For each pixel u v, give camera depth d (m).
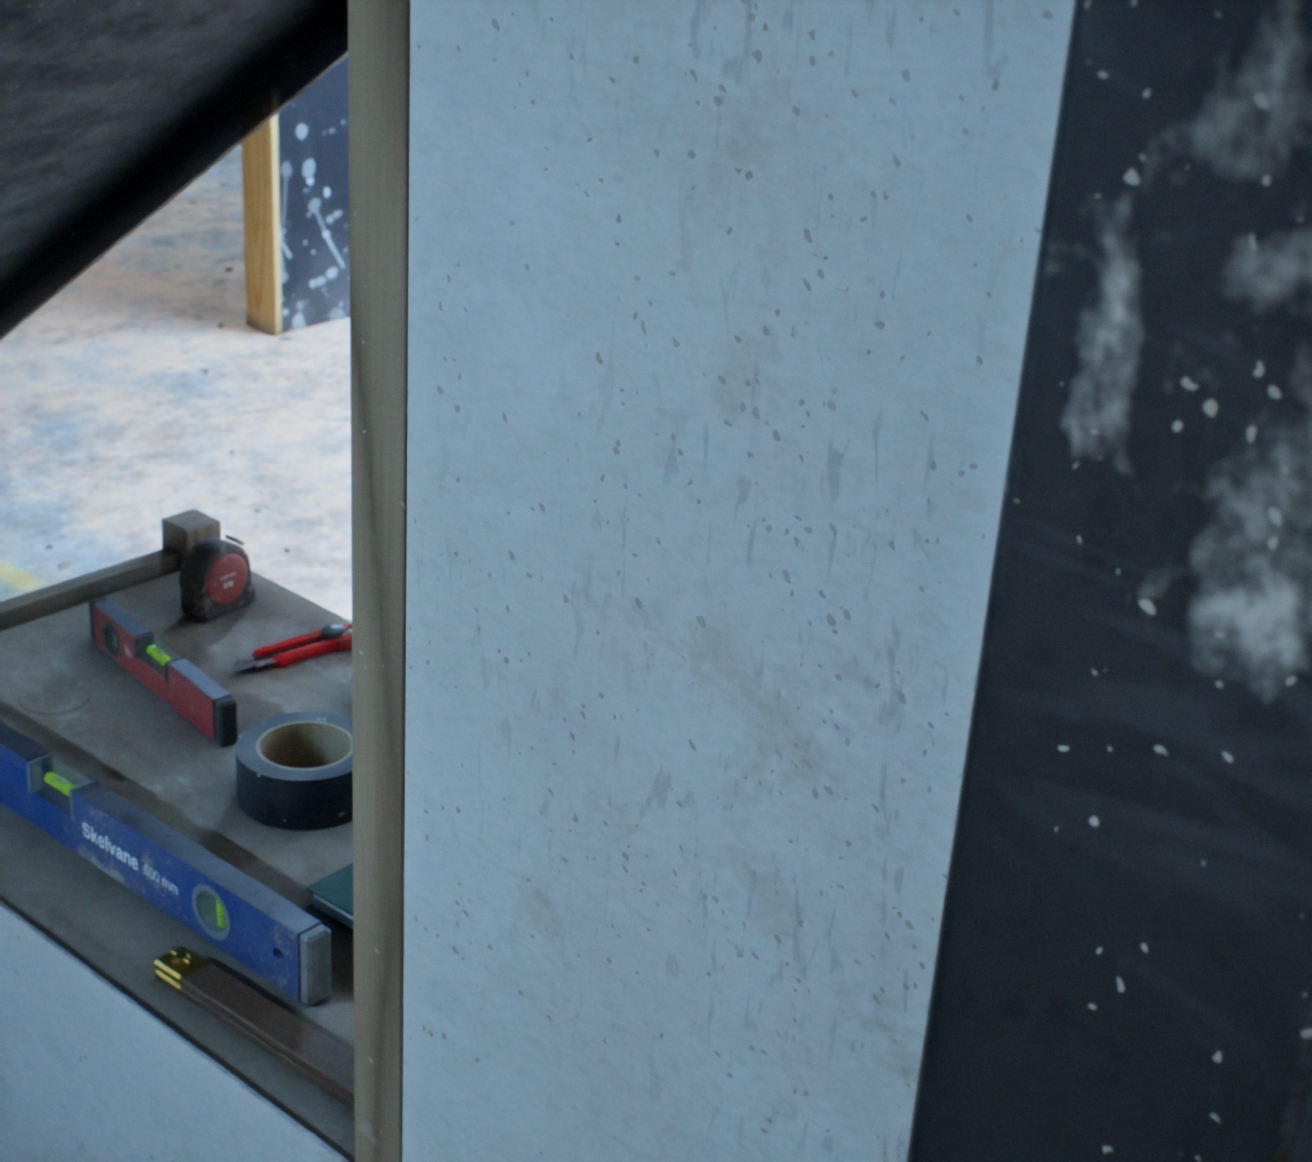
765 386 0.889
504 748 1.085
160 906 1.575
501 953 1.140
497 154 0.958
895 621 0.879
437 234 1.002
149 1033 1.450
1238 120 0.523
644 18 0.874
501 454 1.018
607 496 0.976
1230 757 0.580
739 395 0.901
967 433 0.825
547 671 1.043
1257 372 0.540
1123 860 0.616
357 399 1.082
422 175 0.997
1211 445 0.555
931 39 0.782
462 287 1.001
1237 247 0.534
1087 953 0.636
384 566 1.108
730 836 0.988
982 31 0.766
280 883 1.618
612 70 0.895
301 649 1.949
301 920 1.473
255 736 1.726
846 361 0.855
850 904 0.947
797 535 0.902
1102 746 0.609
